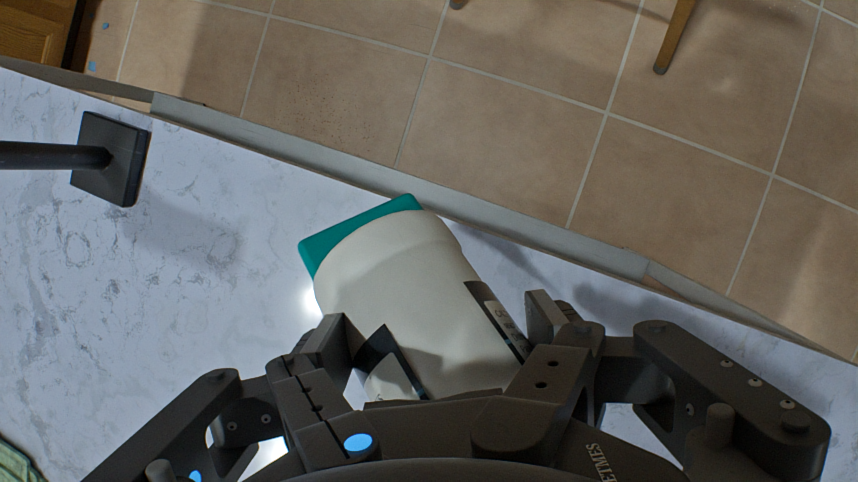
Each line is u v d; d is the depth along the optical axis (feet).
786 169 3.483
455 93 3.791
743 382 0.267
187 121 3.364
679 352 0.322
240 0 3.931
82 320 1.131
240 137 3.320
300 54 3.924
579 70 3.628
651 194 3.679
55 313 1.144
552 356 0.315
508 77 3.715
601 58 3.590
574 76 3.640
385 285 0.508
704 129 3.546
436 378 0.455
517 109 3.740
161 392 1.121
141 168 1.041
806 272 3.564
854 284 3.506
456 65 3.764
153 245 1.064
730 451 0.241
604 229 3.772
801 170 3.464
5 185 1.117
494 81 3.735
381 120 3.906
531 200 3.824
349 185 0.975
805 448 0.198
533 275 0.947
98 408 1.166
